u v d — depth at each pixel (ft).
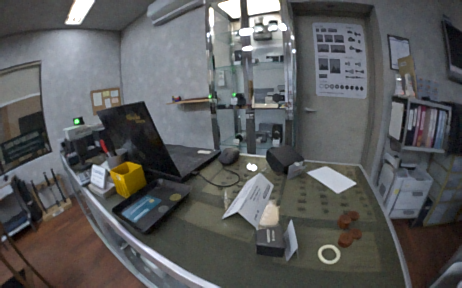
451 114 1.561
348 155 4.832
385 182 3.237
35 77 2.884
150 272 2.013
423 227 2.341
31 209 2.515
